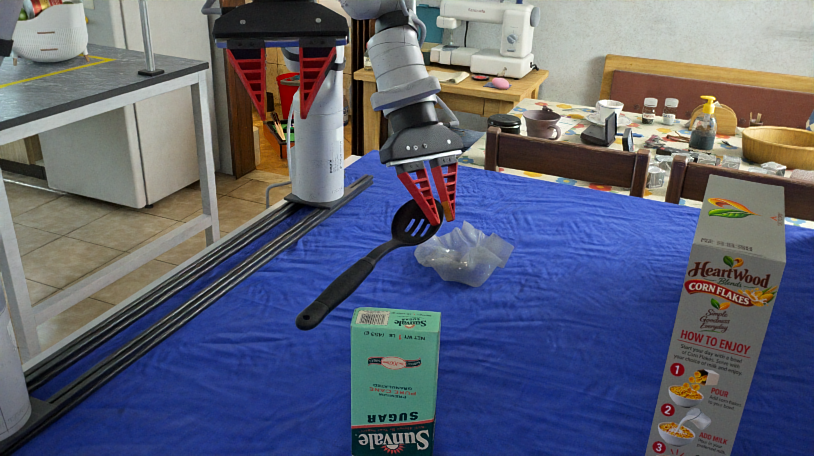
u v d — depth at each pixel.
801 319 1.100
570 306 1.110
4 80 2.252
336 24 0.746
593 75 2.861
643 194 1.604
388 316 0.742
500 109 2.620
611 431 0.856
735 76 2.632
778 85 2.589
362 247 1.266
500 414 0.876
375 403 0.763
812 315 1.112
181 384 0.907
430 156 0.981
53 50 2.421
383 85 0.961
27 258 2.884
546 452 0.820
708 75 2.666
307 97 0.725
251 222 1.349
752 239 0.607
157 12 3.111
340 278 0.794
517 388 0.923
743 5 2.565
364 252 1.249
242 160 3.726
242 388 0.904
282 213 1.342
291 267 1.191
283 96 4.568
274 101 5.014
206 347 0.980
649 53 2.749
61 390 0.857
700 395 0.647
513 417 0.872
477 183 1.559
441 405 0.888
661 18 2.685
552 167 1.658
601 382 0.941
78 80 2.284
